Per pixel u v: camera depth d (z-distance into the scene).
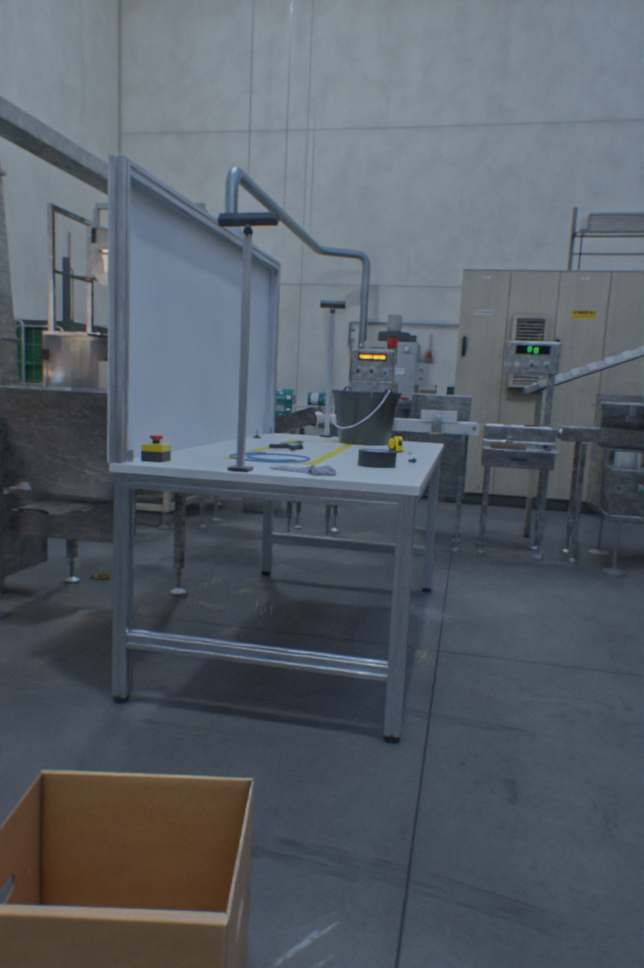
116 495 2.082
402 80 8.491
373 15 8.470
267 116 8.868
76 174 4.431
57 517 2.969
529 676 2.530
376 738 2.026
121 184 1.951
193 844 1.177
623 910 1.402
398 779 1.820
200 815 1.172
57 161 4.184
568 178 8.251
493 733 2.092
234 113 8.947
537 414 4.894
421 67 8.430
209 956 0.870
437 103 8.442
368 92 8.587
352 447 3.010
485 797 1.760
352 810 1.678
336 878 1.446
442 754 1.956
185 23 8.935
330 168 8.788
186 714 2.116
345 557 4.160
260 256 3.187
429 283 8.713
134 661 2.491
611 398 4.615
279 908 1.358
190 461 2.199
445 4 8.295
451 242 8.601
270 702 2.221
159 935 0.867
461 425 4.380
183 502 3.233
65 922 0.866
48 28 7.701
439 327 8.753
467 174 8.470
